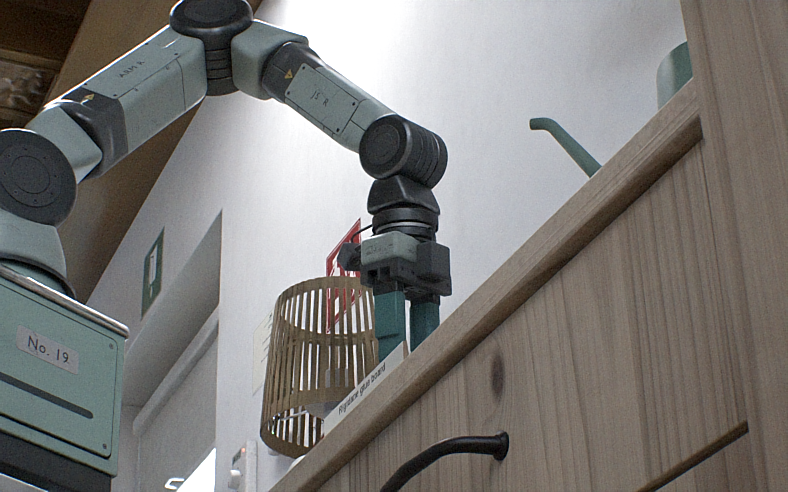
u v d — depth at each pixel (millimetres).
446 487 1077
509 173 2051
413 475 1039
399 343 1505
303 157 2892
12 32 3750
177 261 3641
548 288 994
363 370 1915
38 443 1336
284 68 1700
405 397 1161
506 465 1000
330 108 1641
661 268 871
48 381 1368
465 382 1082
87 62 3564
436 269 1526
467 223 2146
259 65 1717
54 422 1357
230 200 3308
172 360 4012
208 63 1748
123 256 4225
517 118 2060
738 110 477
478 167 2147
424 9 2458
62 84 3636
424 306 1567
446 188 2237
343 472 1264
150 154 3911
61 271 1479
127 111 1630
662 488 826
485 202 2104
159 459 3860
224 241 3289
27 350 1359
